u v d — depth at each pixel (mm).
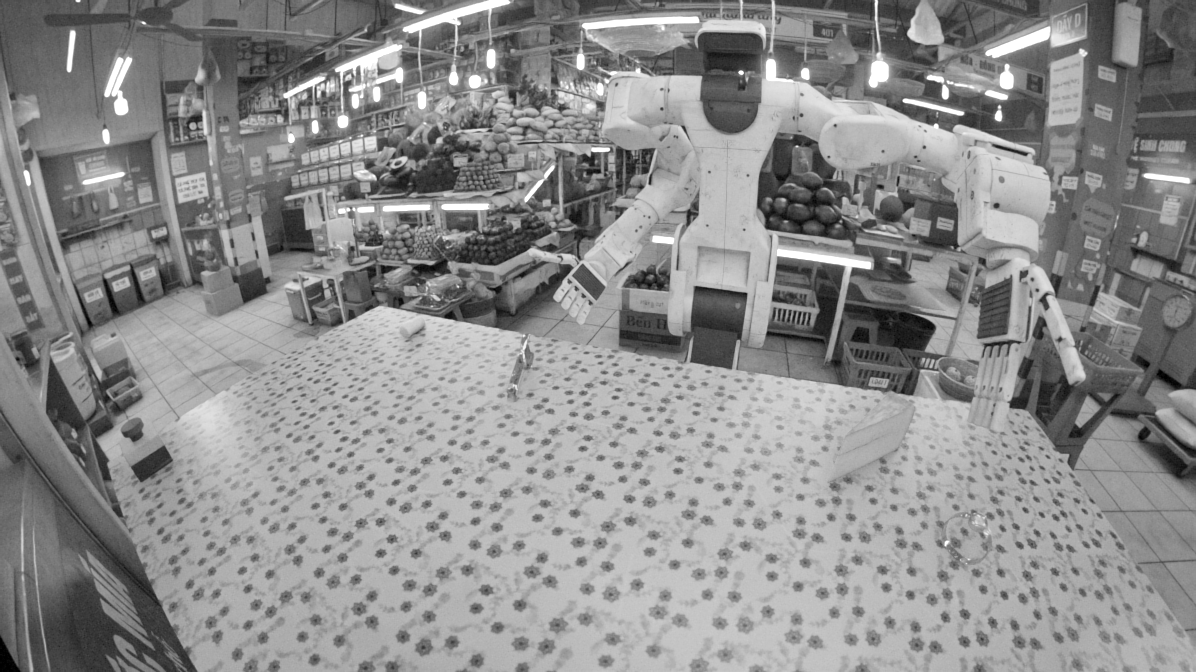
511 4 7971
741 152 688
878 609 266
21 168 863
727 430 543
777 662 241
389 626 262
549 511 414
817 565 328
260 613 232
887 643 231
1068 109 842
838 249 1921
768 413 574
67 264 2263
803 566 330
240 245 3040
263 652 199
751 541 368
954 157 530
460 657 248
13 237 881
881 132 559
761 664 242
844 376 2070
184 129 3178
